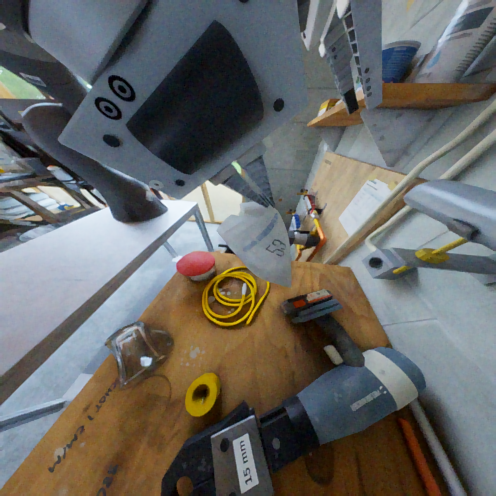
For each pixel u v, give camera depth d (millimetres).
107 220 626
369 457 191
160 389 236
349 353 245
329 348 257
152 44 50
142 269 1393
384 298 338
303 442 170
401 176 330
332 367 266
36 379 758
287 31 57
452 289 224
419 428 212
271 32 56
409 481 178
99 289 352
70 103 345
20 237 1410
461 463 186
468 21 205
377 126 323
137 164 84
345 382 212
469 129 224
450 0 308
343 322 332
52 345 280
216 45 50
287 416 189
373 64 130
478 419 179
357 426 181
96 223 603
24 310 305
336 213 619
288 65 66
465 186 156
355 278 440
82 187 1804
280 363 268
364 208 439
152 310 341
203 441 175
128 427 205
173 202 815
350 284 421
